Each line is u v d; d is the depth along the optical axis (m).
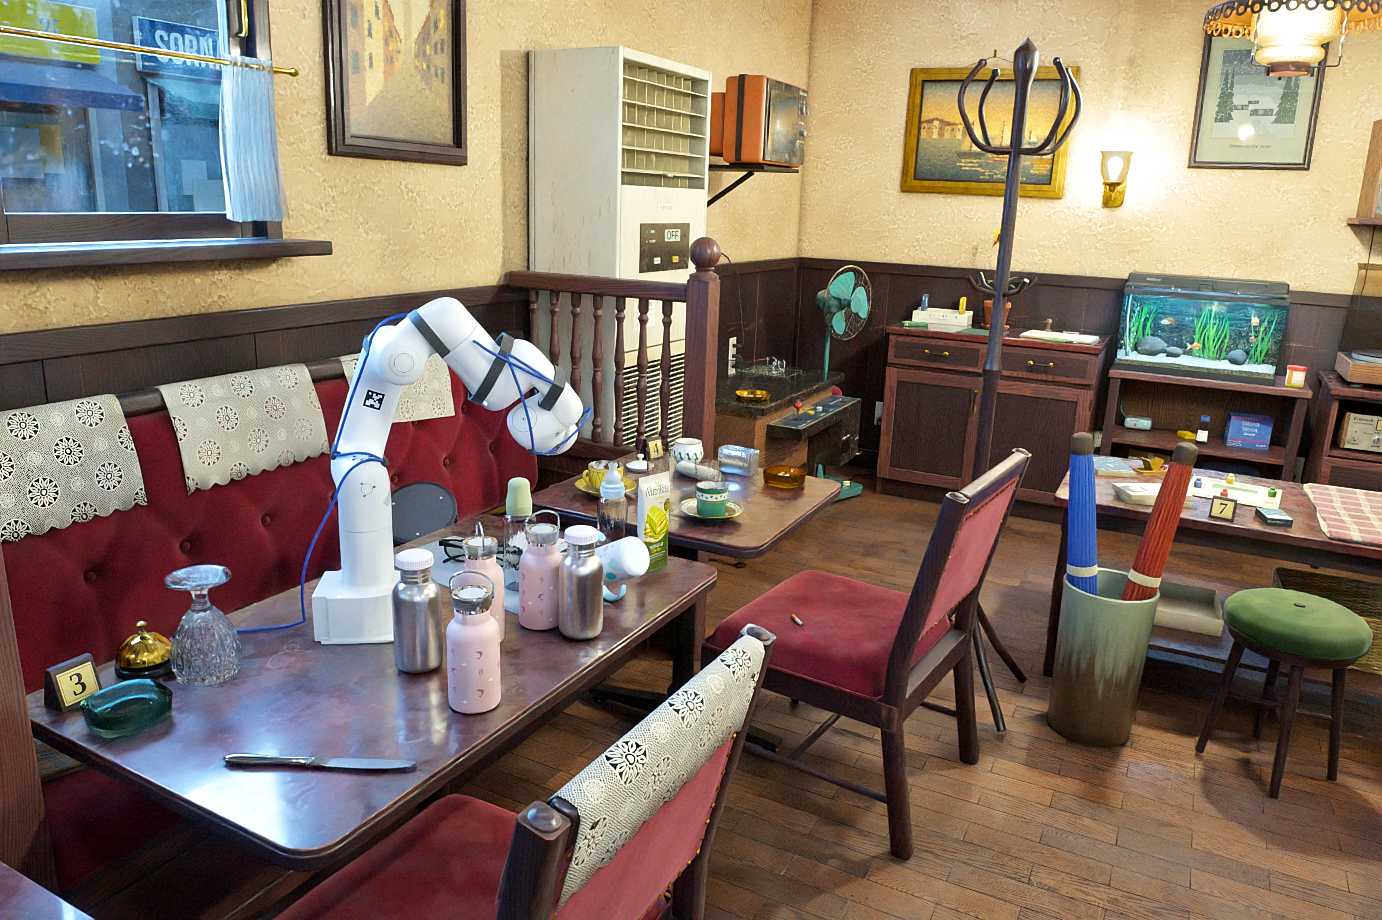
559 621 1.537
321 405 2.210
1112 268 4.284
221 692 1.330
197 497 1.931
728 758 1.249
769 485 2.408
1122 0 4.042
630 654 2.840
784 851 2.027
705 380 2.640
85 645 1.740
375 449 1.569
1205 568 3.752
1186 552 3.925
